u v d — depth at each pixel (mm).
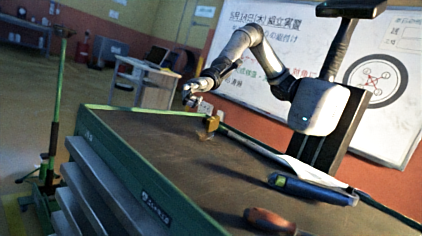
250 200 410
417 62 1372
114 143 474
